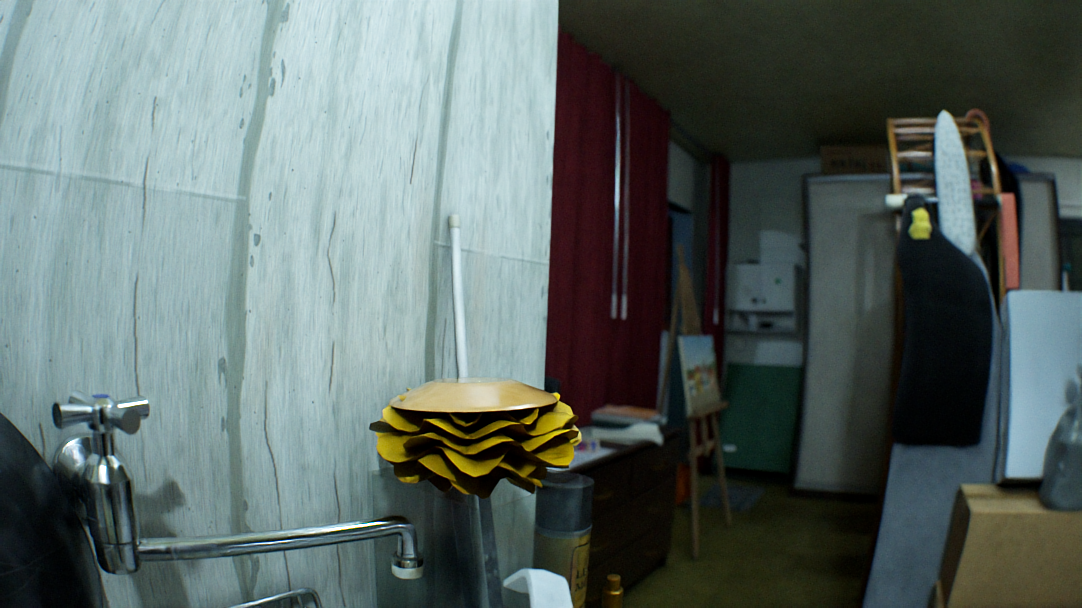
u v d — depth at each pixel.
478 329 0.590
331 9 0.424
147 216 0.314
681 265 3.112
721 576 2.445
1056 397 0.884
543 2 0.676
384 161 0.485
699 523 3.243
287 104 0.400
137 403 0.255
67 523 0.237
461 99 0.561
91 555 0.259
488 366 0.603
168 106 0.319
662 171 3.553
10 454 0.208
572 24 2.558
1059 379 0.892
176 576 0.317
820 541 2.770
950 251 1.114
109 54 0.275
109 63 0.276
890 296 3.378
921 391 1.115
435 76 0.530
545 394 0.422
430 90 0.526
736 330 4.612
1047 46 1.702
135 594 0.287
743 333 4.574
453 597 0.556
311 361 0.428
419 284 0.523
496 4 0.600
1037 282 2.704
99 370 0.286
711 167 4.475
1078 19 1.376
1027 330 0.985
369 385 0.476
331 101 0.434
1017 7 1.534
